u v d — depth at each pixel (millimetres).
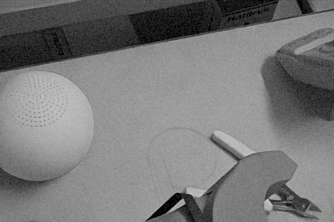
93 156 781
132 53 849
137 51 851
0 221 736
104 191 762
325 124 828
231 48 866
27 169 705
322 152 810
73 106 708
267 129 818
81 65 835
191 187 763
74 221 743
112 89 823
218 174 785
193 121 813
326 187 790
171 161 787
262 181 501
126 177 773
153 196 765
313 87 851
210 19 1127
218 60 856
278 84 848
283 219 767
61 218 743
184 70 845
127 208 756
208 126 812
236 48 867
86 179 767
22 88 702
